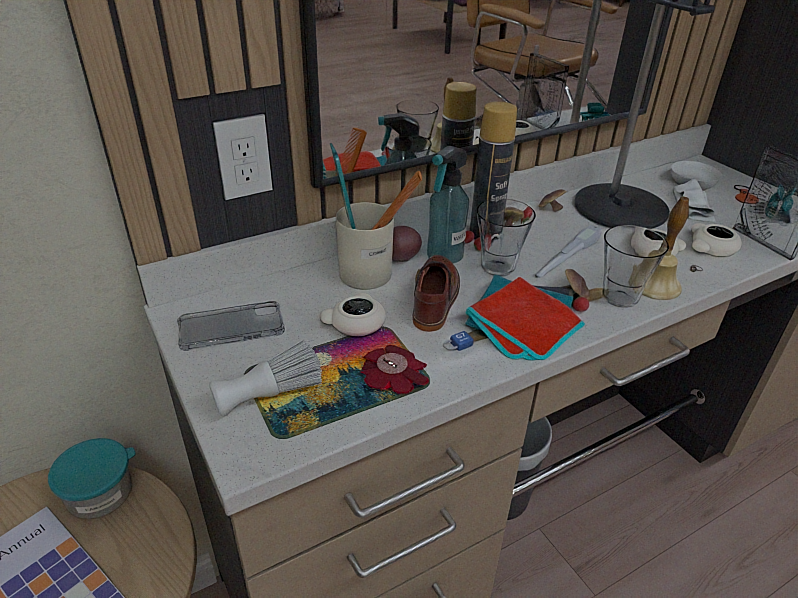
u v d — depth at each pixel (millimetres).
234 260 983
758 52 1289
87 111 799
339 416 783
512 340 890
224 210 946
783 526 1594
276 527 789
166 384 1090
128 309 976
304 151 954
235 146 897
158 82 798
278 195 979
